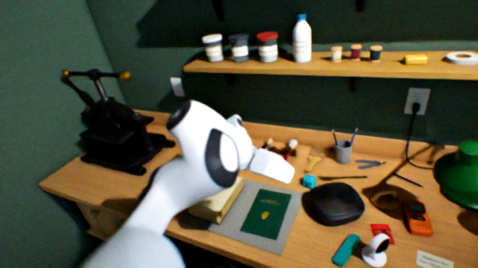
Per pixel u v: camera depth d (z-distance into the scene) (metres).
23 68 1.320
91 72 1.286
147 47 1.533
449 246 0.838
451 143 1.107
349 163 1.224
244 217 1.042
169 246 0.301
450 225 0.897
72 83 1.542
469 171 0.691
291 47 1.179
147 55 1.566
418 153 1.155
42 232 1.499
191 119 0.471
